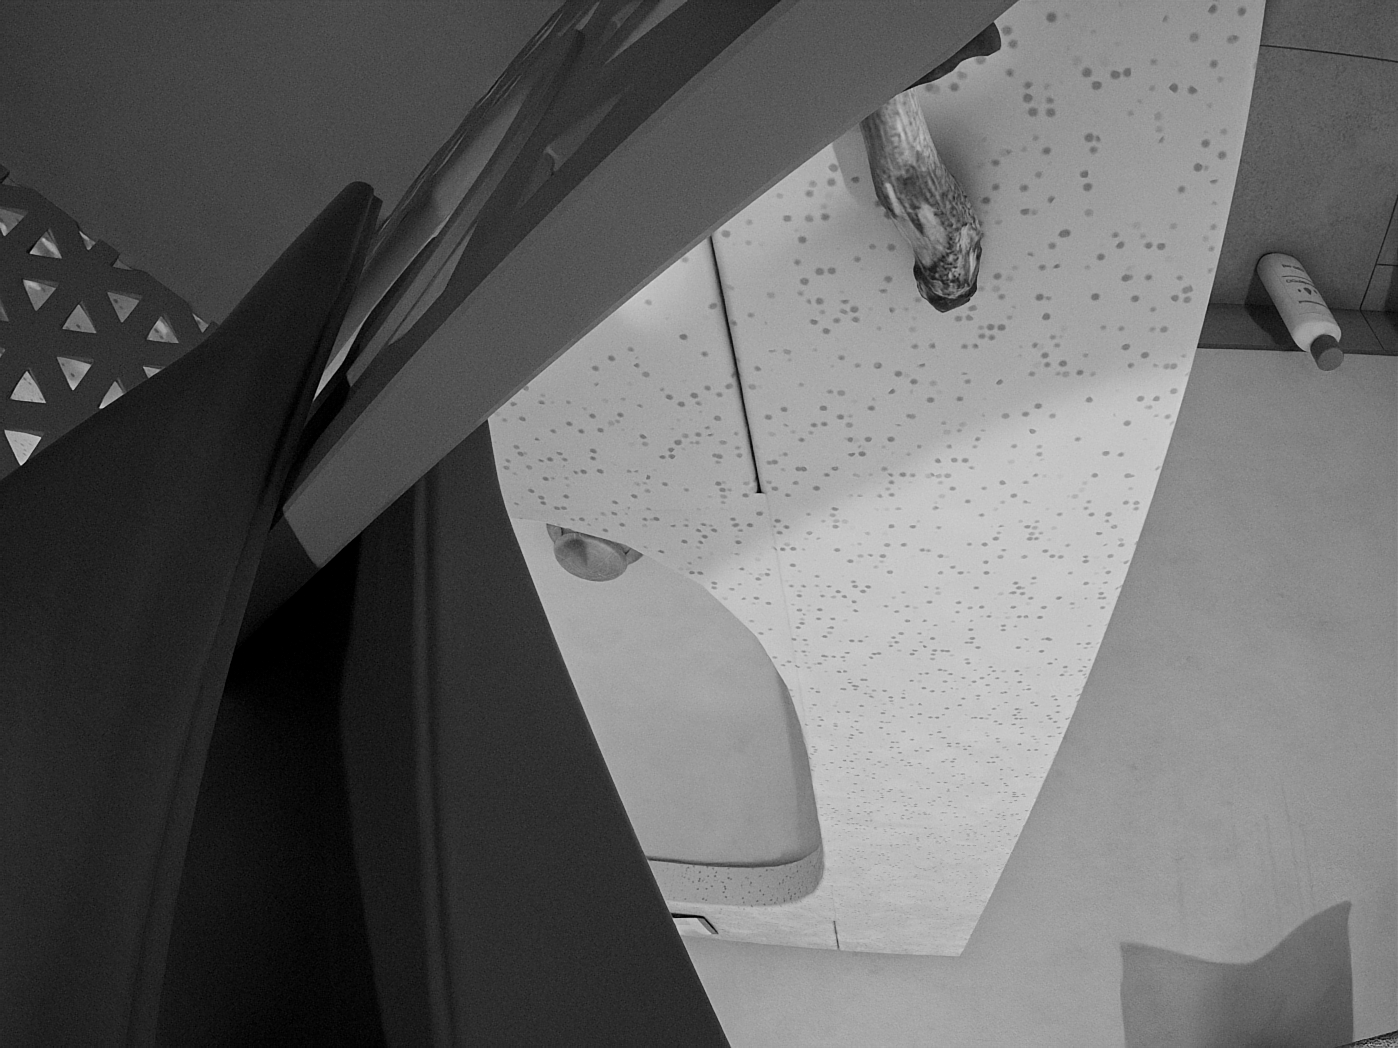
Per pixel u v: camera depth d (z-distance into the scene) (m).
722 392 0.183
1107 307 0.147
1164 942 0.568
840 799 0.353
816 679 0.273
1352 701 0.648
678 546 0.230
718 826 0.585
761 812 0.578
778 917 0.544
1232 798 0.628
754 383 0.179
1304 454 0.842
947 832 0.369
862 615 0.240
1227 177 0.121
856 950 0.604
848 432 0.186
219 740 0.058
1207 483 0.848
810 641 0.256
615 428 0.197
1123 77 0.113
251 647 0.059
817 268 0.154
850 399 0.178
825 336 0.166
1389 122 0.754
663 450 0.200
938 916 0.494
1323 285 0.955
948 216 0.121
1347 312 0.965
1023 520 0.198
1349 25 0.687
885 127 0.107
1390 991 0.479
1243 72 0.106
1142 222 0.132
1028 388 0.166
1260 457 0.854
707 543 0.226
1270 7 0.706
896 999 0.594
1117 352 0.155
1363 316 0.954
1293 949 0.531
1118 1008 0.546
